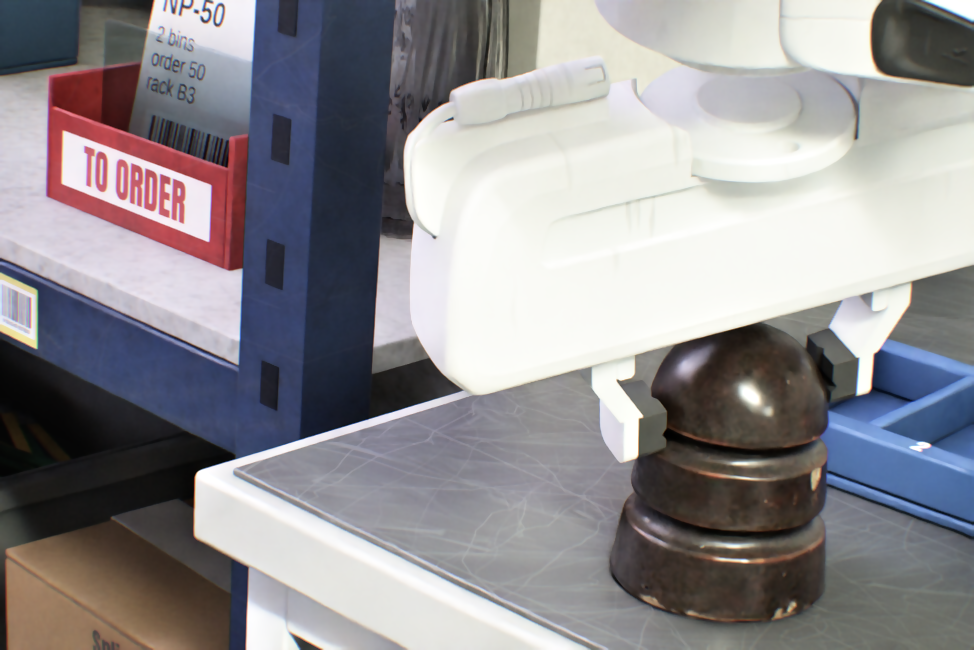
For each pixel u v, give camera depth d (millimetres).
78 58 1349
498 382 642
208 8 1045
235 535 774
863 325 704
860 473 794
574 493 783
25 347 1010
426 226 622
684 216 639
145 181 1013
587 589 711
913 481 780
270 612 802
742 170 623
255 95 862
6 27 1286
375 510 757
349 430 830
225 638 1174
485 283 622
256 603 807
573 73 614
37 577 1230
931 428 832
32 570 1232
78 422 1629
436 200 618
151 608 1198
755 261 655
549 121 619
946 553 756
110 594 1209
